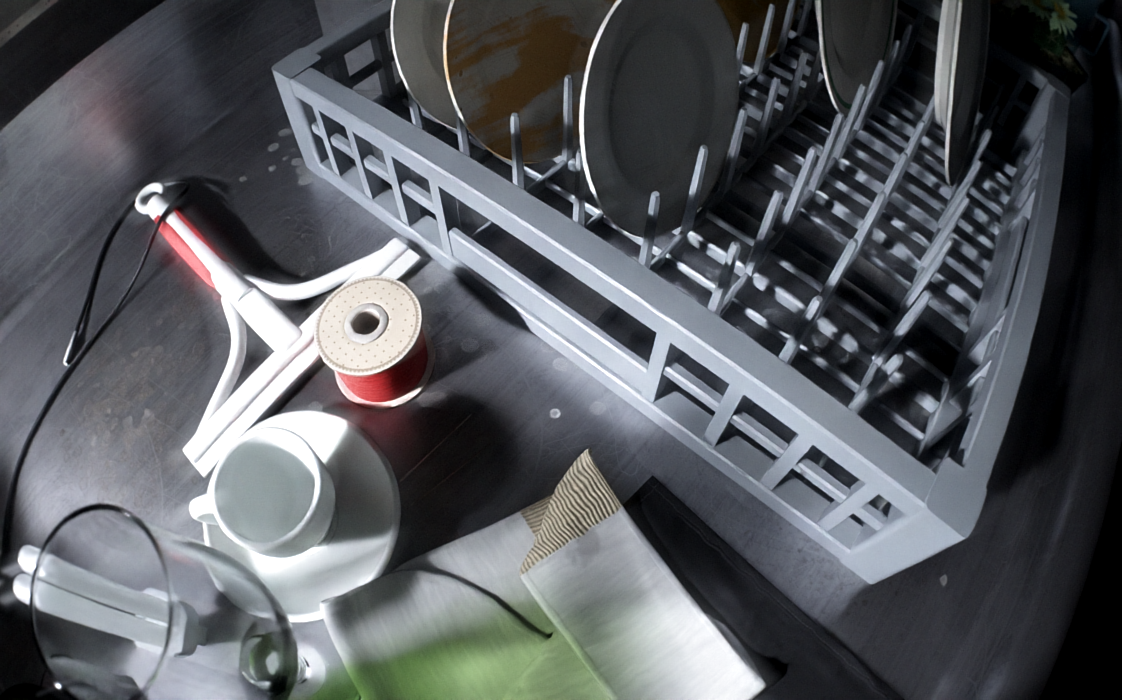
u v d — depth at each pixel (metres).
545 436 0.362
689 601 0.309
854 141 0.492
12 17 0.309
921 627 0.297
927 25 0.608
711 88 0.401
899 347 0.382
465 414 0.369
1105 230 0.401
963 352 0.369
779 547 0.327
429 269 0.421
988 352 0.326
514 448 0.359
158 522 0.330
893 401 0.370
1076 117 0.557
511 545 0.329
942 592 0.306
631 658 0.294
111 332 0.400
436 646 0.299
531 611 0.310
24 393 0.372
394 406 0.369
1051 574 0.248
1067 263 0.432
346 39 0.410
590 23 0.431
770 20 0.465
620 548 0.323
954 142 0.414
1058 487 0.290
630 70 0.343
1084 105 0.576
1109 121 0.489
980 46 0.430
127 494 0.338
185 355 0.389
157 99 0.437
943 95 0.368
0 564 0.302
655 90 0.366
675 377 0.322
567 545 0.318
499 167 0.468
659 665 0.292
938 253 0.339
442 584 0.315
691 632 0.301
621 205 0.368
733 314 0.403
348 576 0.311
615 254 0.301
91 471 0.344
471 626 0.304
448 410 0.370
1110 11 0.633
